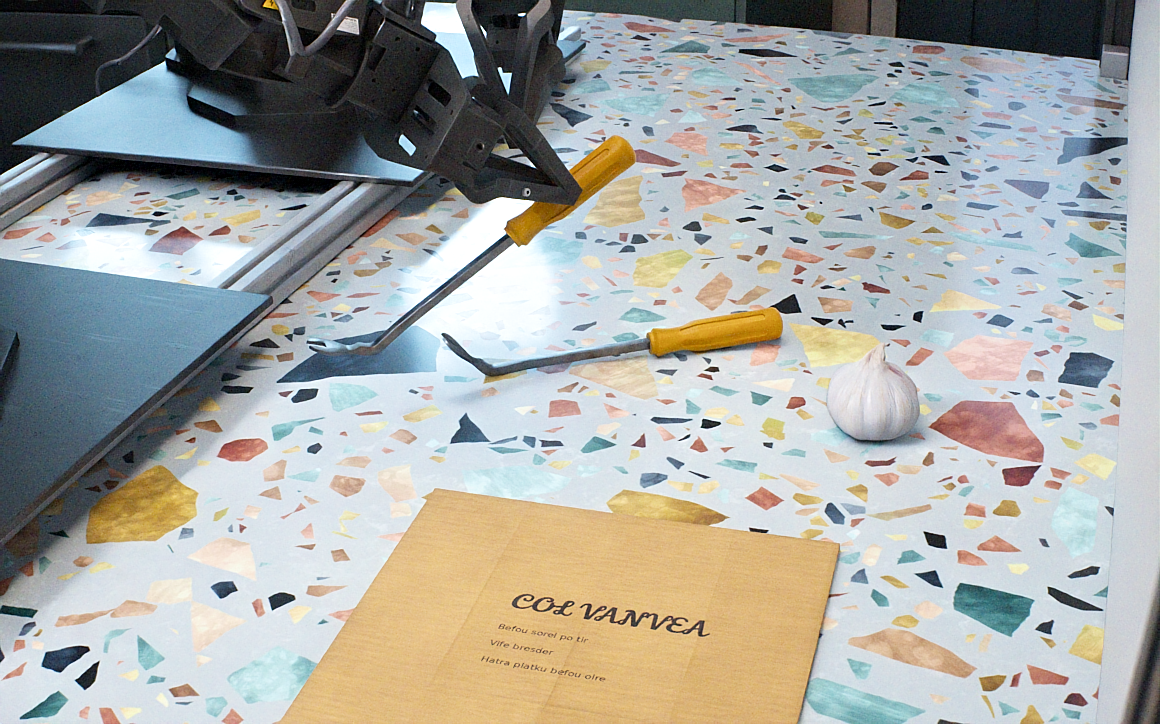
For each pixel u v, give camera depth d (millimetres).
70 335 863
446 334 868
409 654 649
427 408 849
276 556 723
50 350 846
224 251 1056
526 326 937
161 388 802
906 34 2496
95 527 746
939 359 886
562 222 1084
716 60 1441
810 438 809
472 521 741
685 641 653
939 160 1187
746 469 783
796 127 1261
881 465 783
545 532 731
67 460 737
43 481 719
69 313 890
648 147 1222
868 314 941
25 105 2368
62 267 953
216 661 651
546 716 611
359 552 725
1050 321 928
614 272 1005
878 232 1057
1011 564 700
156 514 757
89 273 942
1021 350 894
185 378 876
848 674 634
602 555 712
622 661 642
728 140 1234
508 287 989
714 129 1259
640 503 758
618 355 900
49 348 849
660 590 687
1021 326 922
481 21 914
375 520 749
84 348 847
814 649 645
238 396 866
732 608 673
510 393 862
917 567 701
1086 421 816
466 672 637
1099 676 623
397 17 720
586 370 884
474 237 1064
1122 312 937
